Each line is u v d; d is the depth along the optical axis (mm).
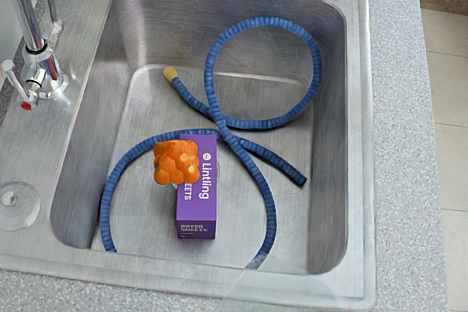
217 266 657
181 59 1038
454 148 1856
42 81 706
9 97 760
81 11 844
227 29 933
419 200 718
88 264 648
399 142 761
